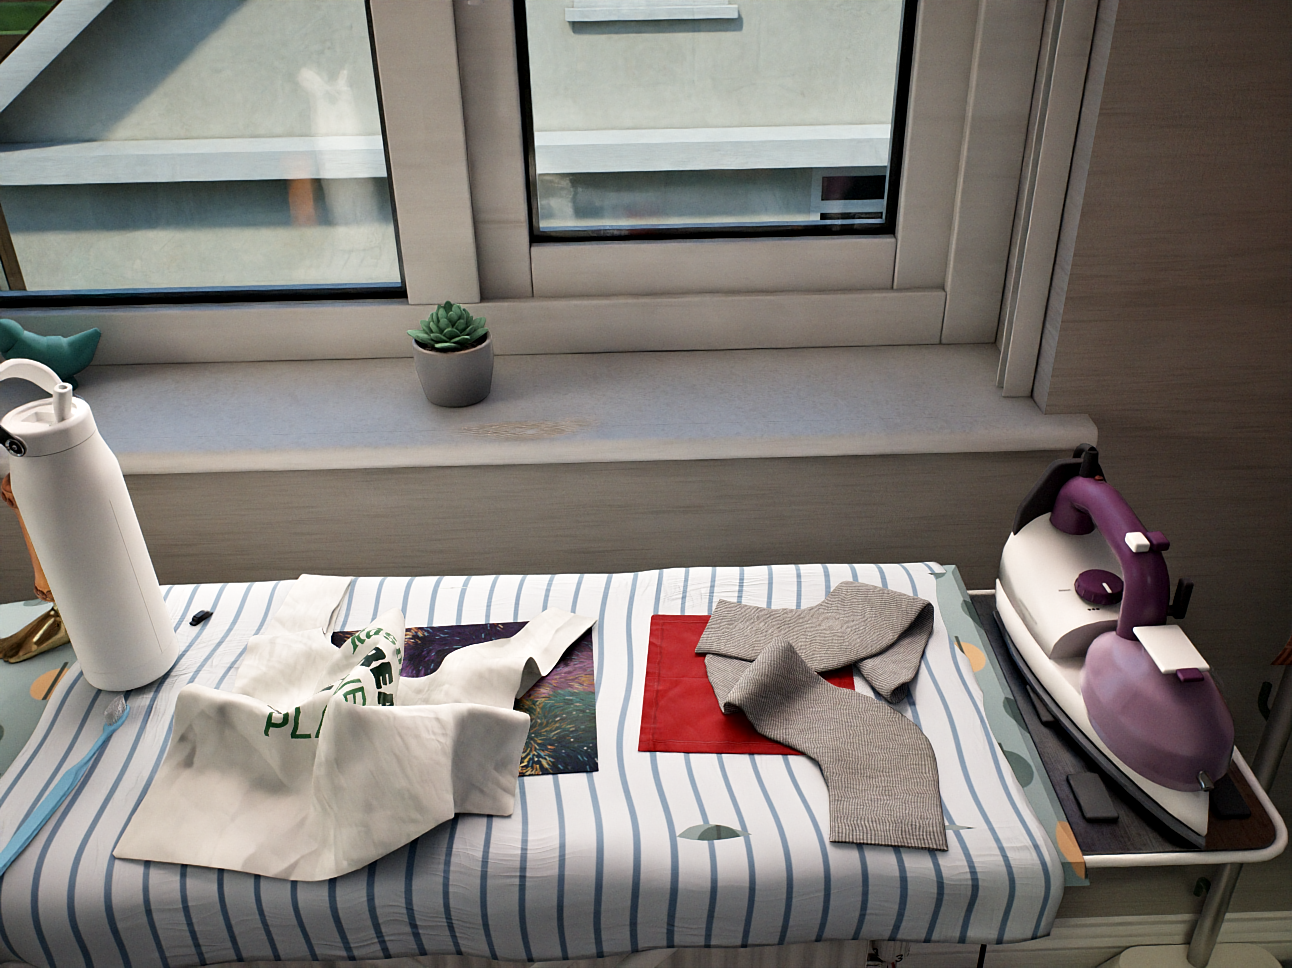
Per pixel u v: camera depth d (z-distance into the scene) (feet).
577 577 3.480
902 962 5.333
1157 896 5.237
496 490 4.048
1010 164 4.092
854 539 4.196
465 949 2.625
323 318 4.316
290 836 2.629
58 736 2.921
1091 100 3.490
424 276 4.244
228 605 3.378
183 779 2.735
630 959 3.403
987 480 4.084
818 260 4.320
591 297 4.342
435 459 3.843
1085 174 3.550
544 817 2.669
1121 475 4.089
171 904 2.540
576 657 3.151
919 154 4.127
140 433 3.933
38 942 2.545
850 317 4.374
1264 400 3.951
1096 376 3.887
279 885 2.552
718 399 4.085
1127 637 2.868
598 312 4.335
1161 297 3.747
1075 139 3.620
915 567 3.502
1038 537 3.263
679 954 4.901
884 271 4.350
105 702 3.028
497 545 4.166
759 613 3.286
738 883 2.556
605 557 4.206
